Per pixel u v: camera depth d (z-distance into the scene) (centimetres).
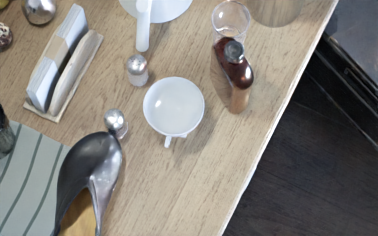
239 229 243.1
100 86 175.1
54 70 165.6
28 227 168.5
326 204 244.7
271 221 243.6
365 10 220.7
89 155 164.5
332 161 247.5
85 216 165.2
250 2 173.8
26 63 176.2
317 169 247.0
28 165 171.3
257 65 176.1
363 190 245.6
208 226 168.7
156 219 169.0
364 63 217.5
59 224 160.4
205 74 175.7
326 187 245.8
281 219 243.7
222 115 173.7
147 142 172.5
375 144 247.3
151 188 170.4
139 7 161.8
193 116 168.2
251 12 176.6
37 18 173.7
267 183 246.0
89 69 175.9
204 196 170.0
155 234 168.3
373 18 220.2
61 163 171.4
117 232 168.4
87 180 159.5
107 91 174.9
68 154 165.6
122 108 174.1
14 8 178.9
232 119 173.6
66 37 163.7
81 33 171.5
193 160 171.6
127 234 168.3
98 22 178.2
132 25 178.1
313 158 247.7
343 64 227.4
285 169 247.0
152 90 167.1
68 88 172.0
